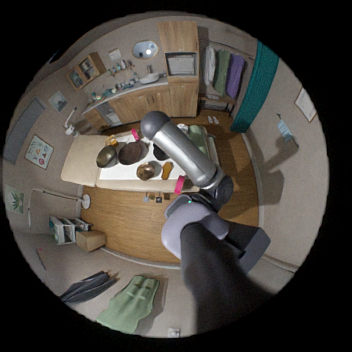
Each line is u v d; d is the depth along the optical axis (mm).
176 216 240
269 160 835
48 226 564
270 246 464
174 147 224
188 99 1330
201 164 226
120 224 1314
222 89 1003
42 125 455
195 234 123
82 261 523
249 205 1092
